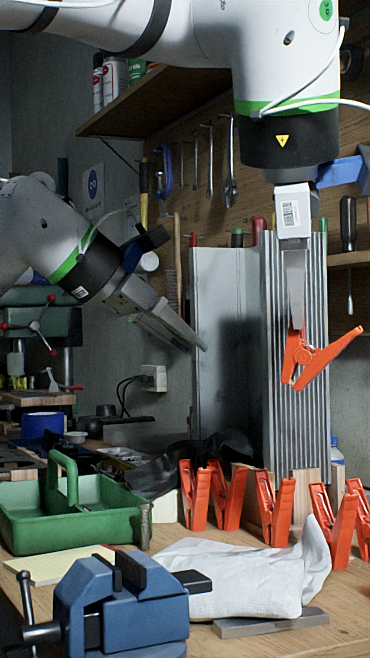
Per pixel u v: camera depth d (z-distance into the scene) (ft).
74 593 2.281
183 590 2.377
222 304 4.556
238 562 2.715
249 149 2.662
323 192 5.011
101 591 2.274
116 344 8.770
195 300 4.471
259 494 3.622
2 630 3.752
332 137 2.636
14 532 3.468
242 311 4.592
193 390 4.506
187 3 2.631
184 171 6.857
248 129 2.635
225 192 5.896
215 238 6.358
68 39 10.146
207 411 4.511
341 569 3.194
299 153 2.595
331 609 2.748
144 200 7.367
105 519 3.595
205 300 4.514
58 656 2.403
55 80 10.712
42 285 9.005
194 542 3.555
